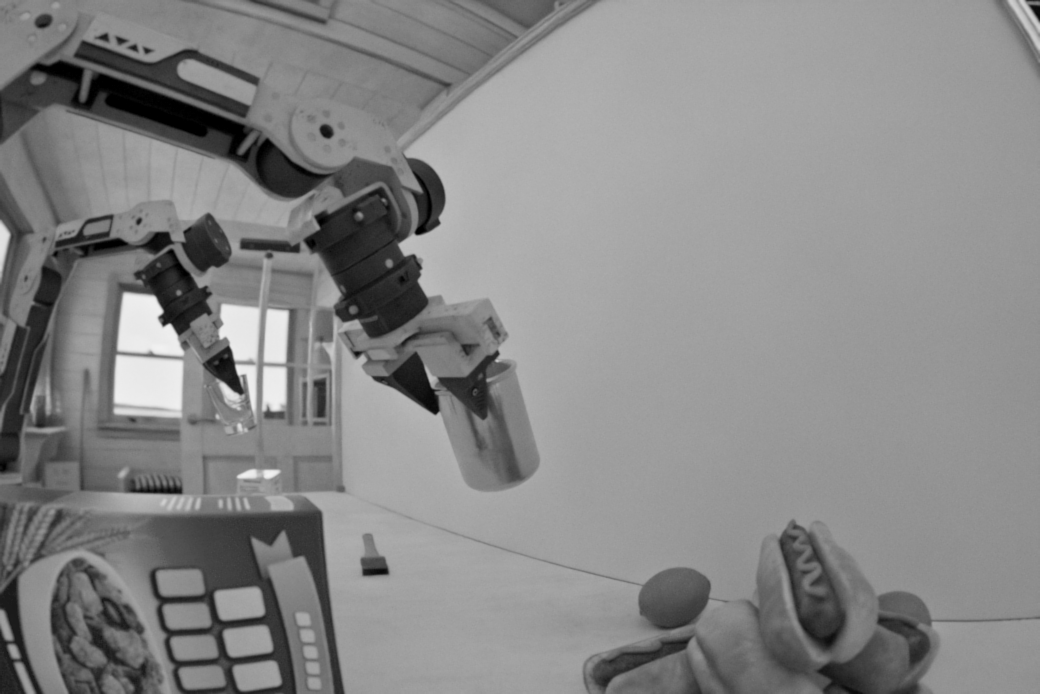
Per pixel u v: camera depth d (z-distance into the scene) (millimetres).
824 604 167
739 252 453
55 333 2223
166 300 447
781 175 418
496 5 1418
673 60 520
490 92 823
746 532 418
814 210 392
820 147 385
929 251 307
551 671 315
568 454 608
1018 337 243
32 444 1555
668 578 382
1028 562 206
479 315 298
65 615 124
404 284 329
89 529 145
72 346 2316
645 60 554
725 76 465
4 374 382
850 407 358
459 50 1328
